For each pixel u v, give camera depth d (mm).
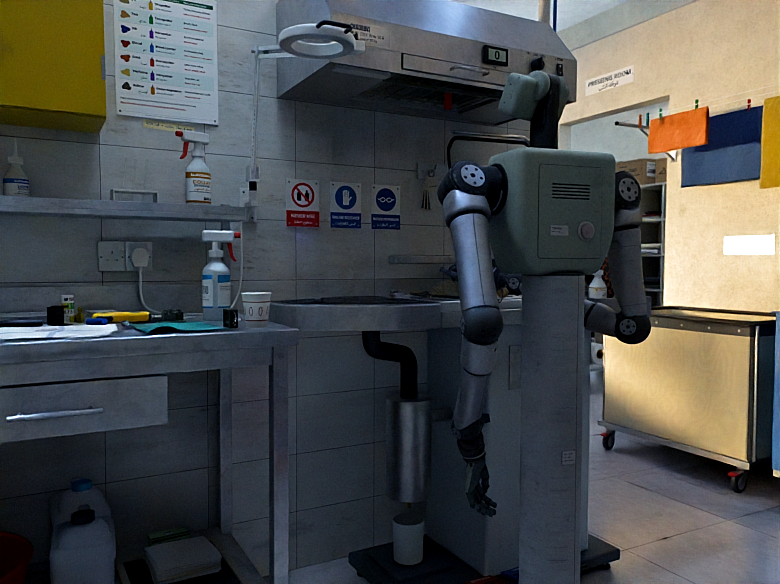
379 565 2093
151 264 1930
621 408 3589
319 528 2273
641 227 6379
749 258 3584
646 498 2921
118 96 1896
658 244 6033
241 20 2061
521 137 2401
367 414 2343
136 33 1912
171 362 1438
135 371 1403
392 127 2338
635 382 3500
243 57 2069
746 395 2963
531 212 1498
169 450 2015
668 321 3308
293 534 2227
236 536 2131
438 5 2020
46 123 1748
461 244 1463
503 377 2019
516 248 1529
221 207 1896
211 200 2041
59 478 1872
